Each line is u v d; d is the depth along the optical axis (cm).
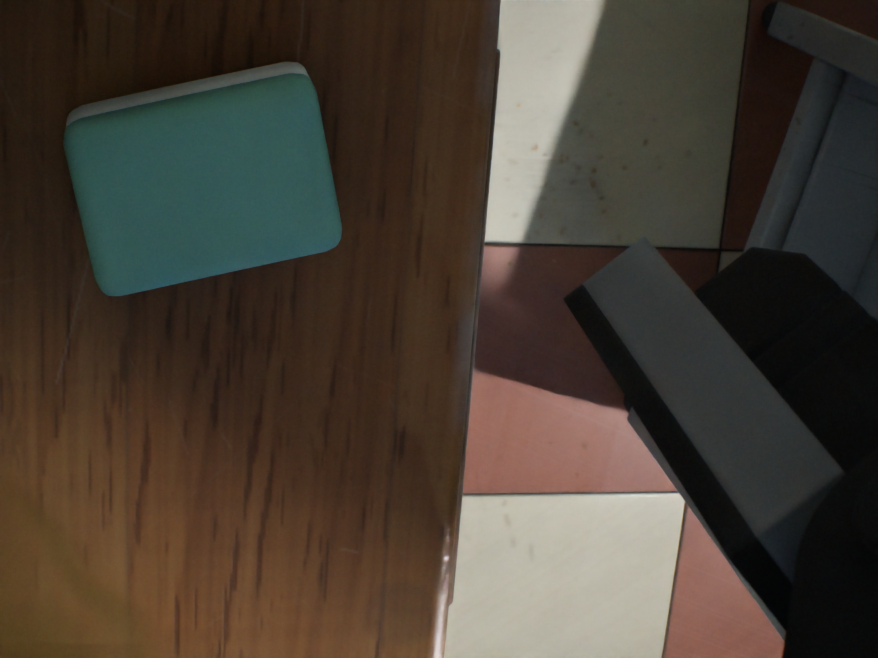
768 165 122.6
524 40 116.1
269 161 22.5
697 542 132.7
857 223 108.9
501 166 119.1
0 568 25.5
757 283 9.9
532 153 119.1
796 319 9.3
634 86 118.7
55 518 25.4
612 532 130.9
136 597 26.2
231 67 23.6
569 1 115.7
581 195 120.8
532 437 126.8
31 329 24.4
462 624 131.4
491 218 120.3
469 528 128.6
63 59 23.1
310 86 22.3
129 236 22.5
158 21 23.1
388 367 25.5
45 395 24.7
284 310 24.9
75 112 22.8
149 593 26.2
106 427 25.1
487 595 130.9
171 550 26.0
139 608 26.2
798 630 6.6
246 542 26.1
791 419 7.9
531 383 125.3
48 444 25.0
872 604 6.4
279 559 26.3
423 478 26.3
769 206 110.1
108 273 22.6
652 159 120.8
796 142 108.2
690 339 9.1
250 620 26.6
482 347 123.6
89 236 22.5
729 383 8.5
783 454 7.7
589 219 121.6
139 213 22.4
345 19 23.6
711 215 123.1
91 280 24.3
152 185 22.3
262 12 23.4
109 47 23.1
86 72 23.2
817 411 8.5
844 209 108.4
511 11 115.3
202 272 22.9
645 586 133.2
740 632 136.5
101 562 25.8
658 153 120.7
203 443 25.4
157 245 22.6
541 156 119.3
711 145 121.2
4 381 24.6
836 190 107.8
